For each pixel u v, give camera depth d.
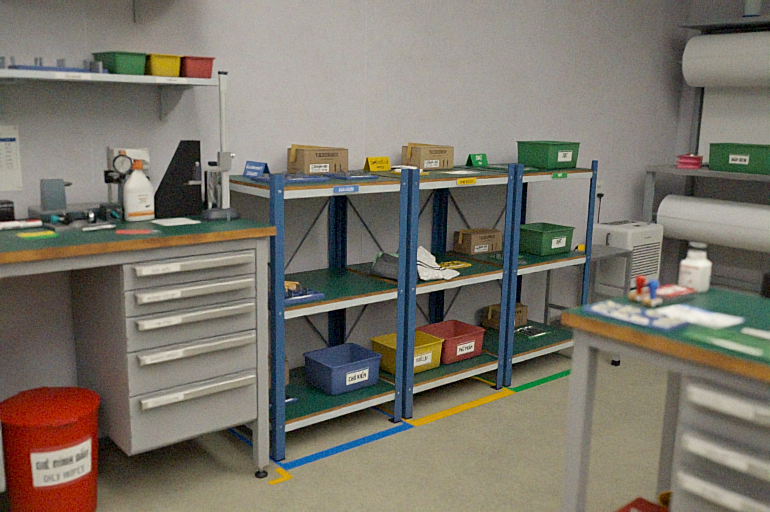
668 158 4.836
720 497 1.391
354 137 3.190
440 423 2.990
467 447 2.784
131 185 2.358
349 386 2.910
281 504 2.356
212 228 2.291
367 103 3.205
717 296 1.800
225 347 2.306
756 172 4.018
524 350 3.476
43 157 2.406
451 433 2.901
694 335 1.454
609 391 3.377
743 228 4.112
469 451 2.752
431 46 3.383
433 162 3.286
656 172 4.772
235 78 2.791
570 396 1.670
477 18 3.538
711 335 1.461
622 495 2.463
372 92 3.212
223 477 2.517
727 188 4.650
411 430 2.919
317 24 2.980
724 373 1.393
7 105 2.314
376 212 3.337
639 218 4.733
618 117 4.405
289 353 3.159
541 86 3.916
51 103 2.395
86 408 2.178
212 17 2.694
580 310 1.643
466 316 3.837
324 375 2.887
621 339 1.531
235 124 2.822
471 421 3.017
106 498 2.366
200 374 2.304
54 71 2.219
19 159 2.361
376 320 3.444
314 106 3.035
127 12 2.500
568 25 3.974
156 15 2.563
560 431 2.943
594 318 1.582
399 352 2.931
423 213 3.523
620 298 1.758
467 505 2.377
